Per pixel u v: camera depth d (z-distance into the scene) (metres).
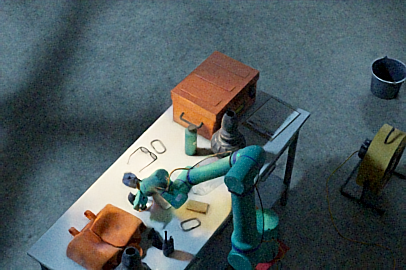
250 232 3.822
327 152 5.772
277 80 6.299
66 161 5.633
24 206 5.337
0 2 6.914
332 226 5.302
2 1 6.924
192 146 4.422
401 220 5.353
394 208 5.425
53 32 6.638
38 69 6.307
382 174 5.115
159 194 4.019
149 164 4.394
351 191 5.520
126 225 4.026
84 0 6.961
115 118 5.948
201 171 3.944
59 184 5.482
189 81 4.545
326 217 5.354
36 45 6.514
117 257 3.967
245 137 4.598
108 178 4.349
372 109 6.104
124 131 5.856
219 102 4.427
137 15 6.829
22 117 5.926
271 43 6.619
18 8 6.858
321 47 6.605
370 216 5.370
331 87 6.263
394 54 6.576
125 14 6.835
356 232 5.272
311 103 6.128
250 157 3.596
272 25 6.789
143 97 6.115
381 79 6.331
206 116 4.429
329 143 5.836
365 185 5.188
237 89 4.511
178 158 4.468
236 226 3.811
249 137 4.599
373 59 6.521
